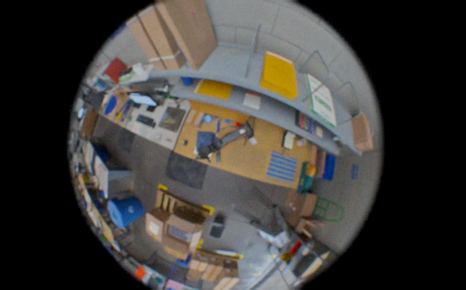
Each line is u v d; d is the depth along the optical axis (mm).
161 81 992
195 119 1063
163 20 123
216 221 1526
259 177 1081
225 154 1122
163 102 1238
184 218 1377
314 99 344
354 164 757
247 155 1114
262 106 679
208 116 1119
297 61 381
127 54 439
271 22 217
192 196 1875
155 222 1253
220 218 1695
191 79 682
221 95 678
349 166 870
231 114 909
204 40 312
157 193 1742
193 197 1872
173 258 1493
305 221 1216
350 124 359
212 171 1966
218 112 950
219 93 681
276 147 1137
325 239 680
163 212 1574
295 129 654
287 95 347
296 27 180
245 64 393
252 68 388
